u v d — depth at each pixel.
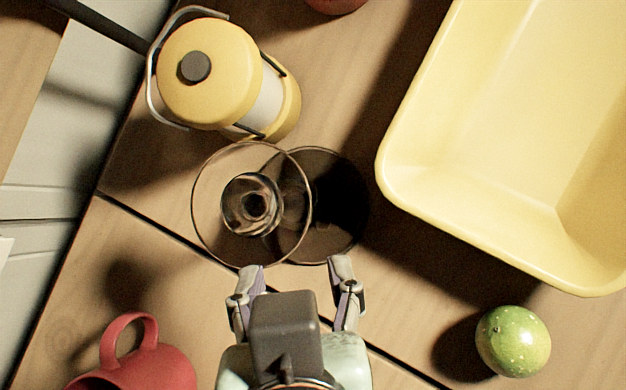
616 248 0.351
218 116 0.344
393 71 0.439
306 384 0.155
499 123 0.414
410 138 0.390
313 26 0.458
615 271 0.344
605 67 0.396
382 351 0.456
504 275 0.414
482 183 0.413
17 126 0.379
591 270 0.356
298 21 0.461
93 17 0.370
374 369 0.438
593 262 0.360
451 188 0.402
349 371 0.165
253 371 0.159
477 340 0.384
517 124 0.411
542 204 0.405
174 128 0.490
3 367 0.606
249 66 0.339
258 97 0.370
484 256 0.418
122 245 0.501
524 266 0.354
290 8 0.464
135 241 0.498
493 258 0.416
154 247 0.492
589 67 0.399
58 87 0.487
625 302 0.392
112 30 0.393
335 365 0.167
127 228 0.500
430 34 0.432
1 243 0.352
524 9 0.408
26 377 0.525
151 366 0.433
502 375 0.379
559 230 0.393
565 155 0.402
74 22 0.469
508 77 0.413
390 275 0.436
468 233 0.364
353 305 0.226
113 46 0.529
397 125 0.378
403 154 0.392
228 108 0.342
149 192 0.495
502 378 0.412
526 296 0.409
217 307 0.475
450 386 0.422
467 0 0.371
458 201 0.391
